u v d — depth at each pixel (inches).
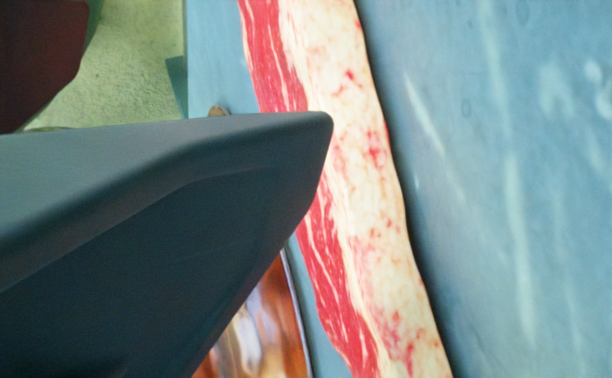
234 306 3.65
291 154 3.55
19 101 4.77
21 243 1.98
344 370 7.55
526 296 3.80
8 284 1.97
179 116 24.05
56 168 2.38
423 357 4.63
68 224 2.17
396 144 4.92
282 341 8.81
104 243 2.83
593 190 3.09
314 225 5.27
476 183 4.02
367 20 4.89
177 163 2.77
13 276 1.98
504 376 4.24
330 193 4.92
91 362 3.04
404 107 4.67
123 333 3.12
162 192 2.72
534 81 3.30
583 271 3.29
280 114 3.56
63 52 4.86
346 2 4.73
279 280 8.61
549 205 3.41
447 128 4.18
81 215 2.22
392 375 4.62
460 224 4.31
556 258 3.46
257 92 6.11
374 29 4.82
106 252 2.86
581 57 2.96
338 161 4.61
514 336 4.02
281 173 3.54
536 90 3.30
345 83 4.69
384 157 4.69
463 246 4.34
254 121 3.36
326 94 4.66
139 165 2.57
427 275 4.95
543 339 3.74
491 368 4.37
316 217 5.21
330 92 4.66
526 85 3.36
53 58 4.83
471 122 3.91
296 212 3.83
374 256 4.68
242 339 8.95
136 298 3.10
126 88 24.24
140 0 25.62
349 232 4.70
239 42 8.52
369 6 4.81
